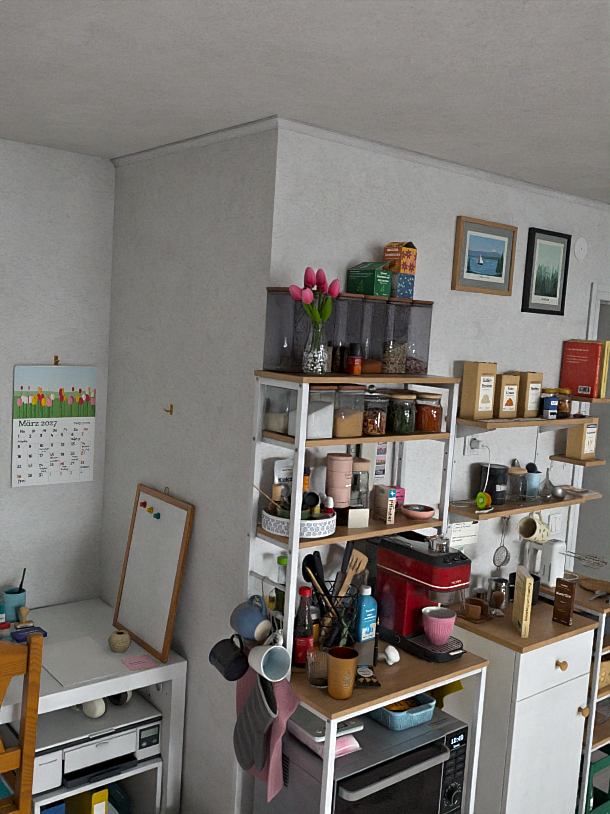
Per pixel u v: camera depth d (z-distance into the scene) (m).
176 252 2.555
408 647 2.306
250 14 1.420
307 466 2.337
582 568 4.209
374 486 2.522
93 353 2.915
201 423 2.456
